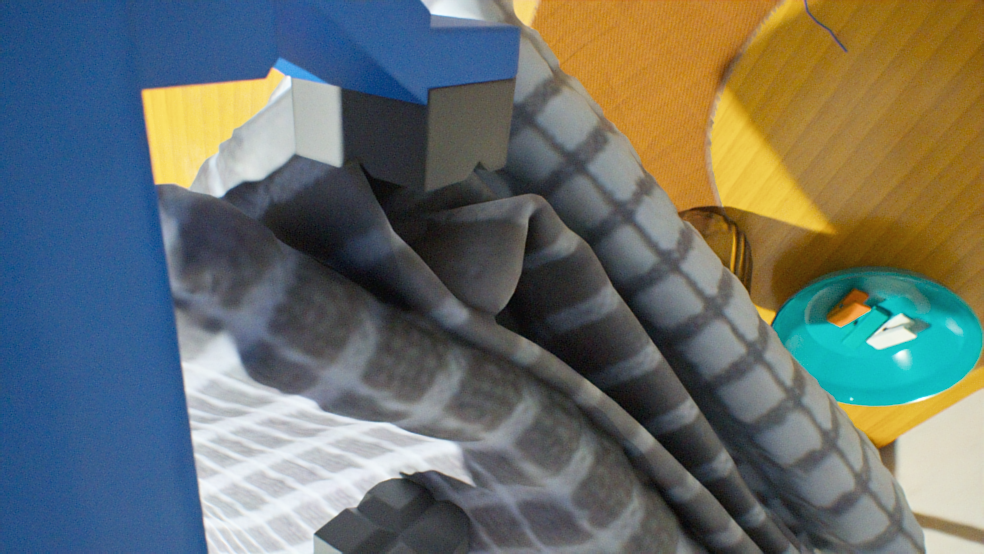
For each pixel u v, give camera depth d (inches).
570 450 3.34
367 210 2.87
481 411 3.10
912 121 12.82
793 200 14.73
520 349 3.17
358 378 2.84
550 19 13.93
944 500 16.10
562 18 13.83
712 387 4.35
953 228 13.89
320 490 4.71
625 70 14.09
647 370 3.83
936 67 12.08
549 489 3.44
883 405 16.20
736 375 4.24
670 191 15.61
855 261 15.18
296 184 3.07
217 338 2.66
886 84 12.55
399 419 3.01
